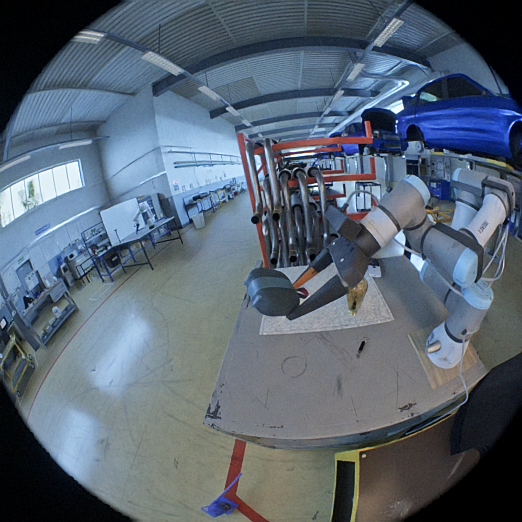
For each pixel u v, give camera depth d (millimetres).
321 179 919
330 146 8861
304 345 447
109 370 1327
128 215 4183
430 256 227
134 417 880
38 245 2747
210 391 1213
